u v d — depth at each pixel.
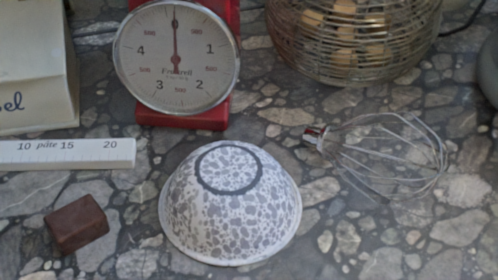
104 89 0.850
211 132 0.785
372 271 0.642
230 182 0.652
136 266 0.662
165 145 0.775
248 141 0.772
